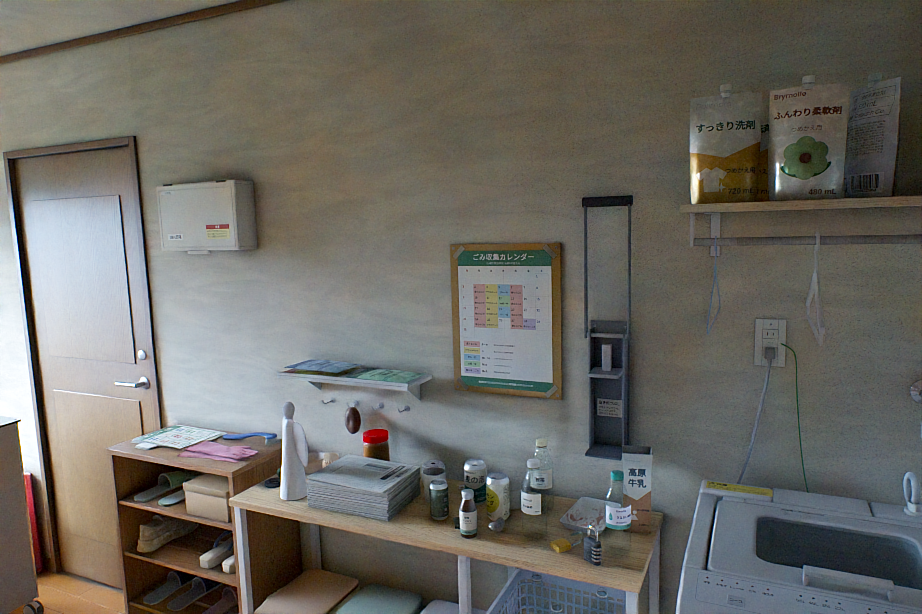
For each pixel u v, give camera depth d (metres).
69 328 2.831
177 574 2.483
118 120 2.521
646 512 1.669
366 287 2.123
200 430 2.466
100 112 2.558
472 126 1.890
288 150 2.187
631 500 1.673
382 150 2.030
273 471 2.247
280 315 2.297
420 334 2.058
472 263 1.937
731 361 1.667
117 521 2.354
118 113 2.515
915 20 1.413
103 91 2.535
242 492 2.017
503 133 1.852
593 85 1.726
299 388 2.303
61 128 2.671
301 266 2.228
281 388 2.339
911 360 1.498
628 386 1.786
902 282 1.486
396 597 2.084
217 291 2.413
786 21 1.517
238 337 2.397
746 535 1.359
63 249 2.778
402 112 1.983
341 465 1.975
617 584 1.464
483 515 1.809
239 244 2.219
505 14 1.804
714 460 1.718
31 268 2.900
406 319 2.073
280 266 2.267
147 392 2.673
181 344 2.532
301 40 2.107
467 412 2.021
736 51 1.570
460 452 2.051
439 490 1.769
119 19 2.331
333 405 2.247
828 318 1.560
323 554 2.356
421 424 2.101
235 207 2.197
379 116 2.019
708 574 1.221
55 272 2.822
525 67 1.799
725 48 1.579
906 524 1.386
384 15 1.966
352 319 2.164
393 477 1.870
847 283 1.533
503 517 1.763
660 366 1.747
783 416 1.631
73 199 2.707
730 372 1.672
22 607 2.815
